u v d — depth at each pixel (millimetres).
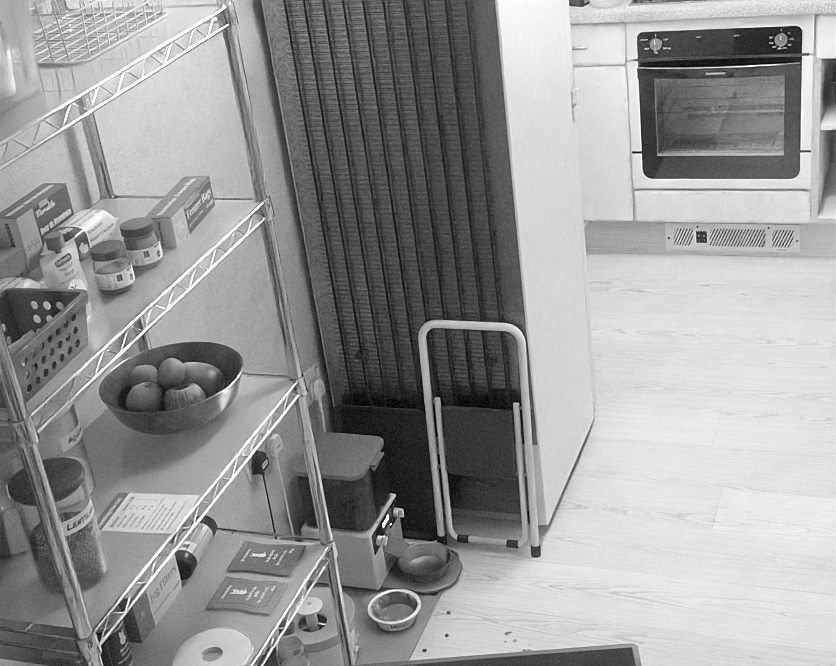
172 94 2728
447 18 2880
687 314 4455
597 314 4536
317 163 3173
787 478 3569
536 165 3186
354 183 3166
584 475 3698
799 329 4270
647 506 3534
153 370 2461
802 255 4715
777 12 4286
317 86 3060
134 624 2484
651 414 3933
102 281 2064
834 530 3351
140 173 2631
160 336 2729
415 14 2915
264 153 3115
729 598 3173
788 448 3691
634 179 4732
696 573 3268
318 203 3208
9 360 1719
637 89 4574
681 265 4788
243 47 2997
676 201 4719
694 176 4657
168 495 2226
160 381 2401
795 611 3106
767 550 3313
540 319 3292
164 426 2332
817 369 4041
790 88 4408
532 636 3139
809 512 3427
